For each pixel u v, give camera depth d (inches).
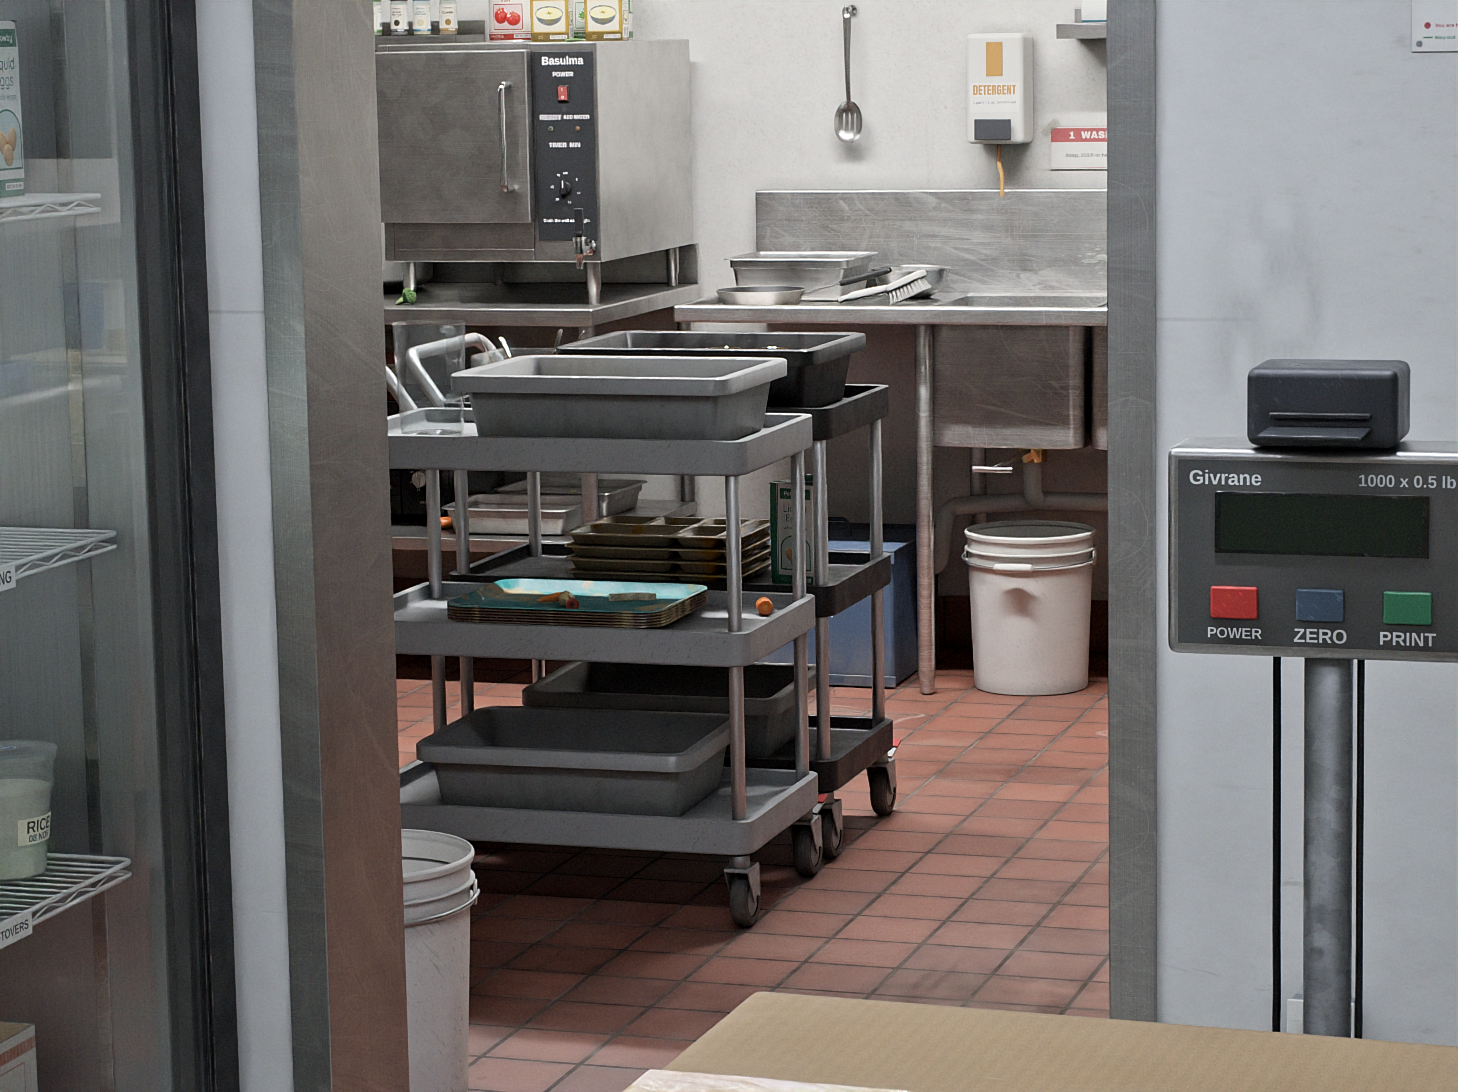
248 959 162.54
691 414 234.14
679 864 256.12
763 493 346.41
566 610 239.23
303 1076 162.00
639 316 347.74
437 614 249.04
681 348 254.49
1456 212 140.67
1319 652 111.29
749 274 328.96
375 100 163.15
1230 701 146.42
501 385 236.72
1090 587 319.29
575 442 234.60
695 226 344.57
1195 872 147.95
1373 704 144.58
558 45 315.85
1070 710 310.31
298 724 159.46
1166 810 147.95
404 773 253.29
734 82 341.21
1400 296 141.83
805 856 249.92
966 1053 61.09
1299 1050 60.92
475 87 317.13
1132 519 146.10
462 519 260.57
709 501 348.29
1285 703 145.71
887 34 335.81
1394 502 109.73
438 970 196.13
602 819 237.97
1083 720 305.79
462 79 317.40
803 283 327.58
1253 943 147.63
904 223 335.80
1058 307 306.90
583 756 238.91
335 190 159.20
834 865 254.92
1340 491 110.30
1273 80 142.15
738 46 340.56
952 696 317.75
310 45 156.27
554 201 318.01
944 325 314.68
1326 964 113.70
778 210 339.49
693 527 263.04
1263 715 146.07
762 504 346.61
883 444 341.86
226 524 159.64
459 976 197.91
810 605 246.82
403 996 169.20
